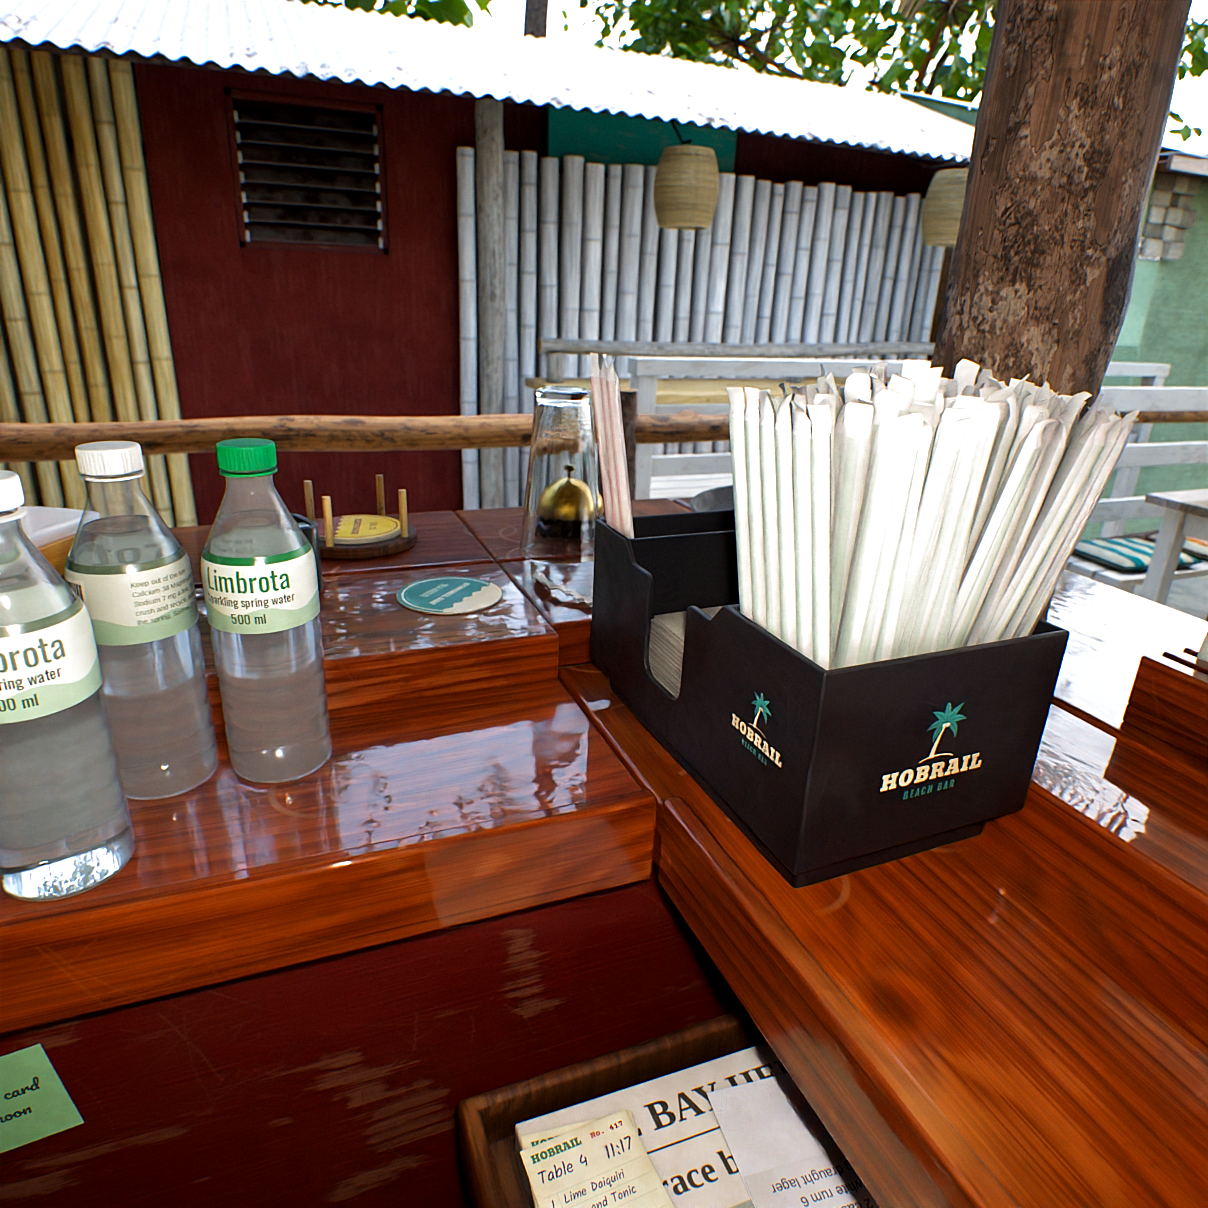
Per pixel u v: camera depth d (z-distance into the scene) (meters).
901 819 0.432
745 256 4.162
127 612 0.443
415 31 3.832
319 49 3.009
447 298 3.785
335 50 3.087
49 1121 0.479
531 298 3.834
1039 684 0.439
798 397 0.388
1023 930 0.416
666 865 0.505
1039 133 0.470
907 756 0.415
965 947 0.403
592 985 0.613
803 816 0.401
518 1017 0.596
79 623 0.384
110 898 0.400
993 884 0.448
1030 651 0.426
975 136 0.513
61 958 0.392
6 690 0.361
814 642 0.382
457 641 0.633
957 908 0.429
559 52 4.154
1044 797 0.466
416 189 3.576
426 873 0.456
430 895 0.462
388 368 3.795
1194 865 0.407
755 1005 0.416
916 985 0.379
